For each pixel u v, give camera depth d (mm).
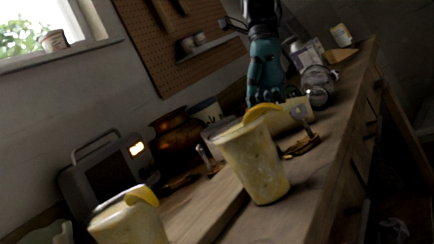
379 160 1952
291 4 2758
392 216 1425
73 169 801
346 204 650
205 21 1885
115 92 1238
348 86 963
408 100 2416
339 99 888
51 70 1091
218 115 1205
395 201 1515
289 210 480
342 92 937
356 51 1413
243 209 560
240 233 487
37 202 871
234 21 2202
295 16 2754
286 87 1049
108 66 1272
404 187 1888
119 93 1249
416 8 2326
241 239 469
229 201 567
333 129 702
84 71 1183
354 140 679
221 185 662
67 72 1131
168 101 1416
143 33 1463
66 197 807
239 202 574
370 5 2475
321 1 2643
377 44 1463
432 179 1417
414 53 2365
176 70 1507
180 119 1039
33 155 924
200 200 639
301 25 2497
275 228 452
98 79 1211
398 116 1465
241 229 497
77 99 1111
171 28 1523
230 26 852
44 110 1010
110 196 816
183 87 1487
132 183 885
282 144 783
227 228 522
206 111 1197
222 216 534
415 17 2336
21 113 955
